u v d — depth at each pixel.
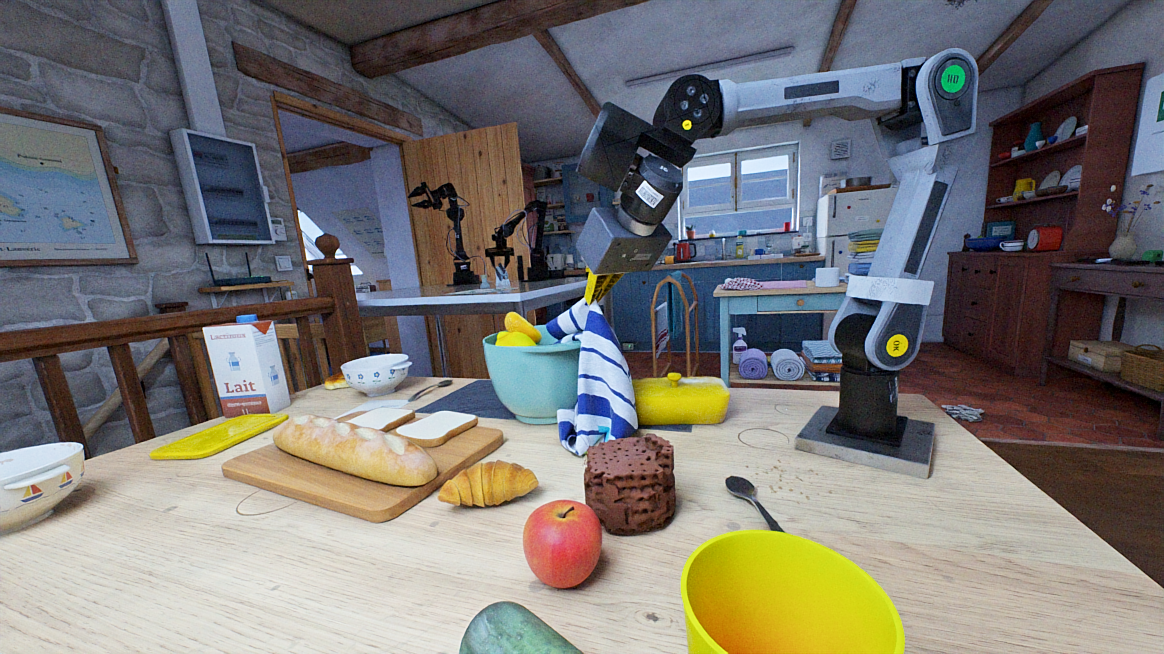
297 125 2.765
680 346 4.333
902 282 0.472
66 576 0.398
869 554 0.356
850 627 0.183
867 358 0.502
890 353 0.487
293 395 0.966
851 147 3.943
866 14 2.581
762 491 0.459
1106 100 2.513
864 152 3.918
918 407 0.656
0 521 0.460
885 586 0.322
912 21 2.656
